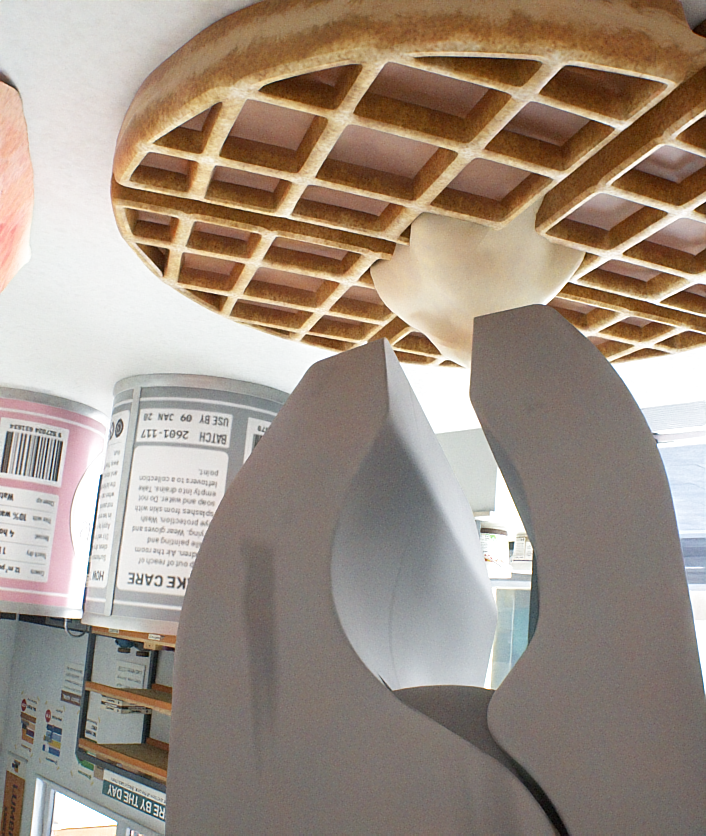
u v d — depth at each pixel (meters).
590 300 0.227
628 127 0.156
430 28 0.129
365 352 0.155
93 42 0.161
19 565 0.443
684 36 0.130
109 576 0.388
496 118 0.147
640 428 0.115
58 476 0.463
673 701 0.088
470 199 0.185
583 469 0.112
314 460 0.135
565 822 0.084
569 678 0.094
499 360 0.138
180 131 0.167
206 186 0.183
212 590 0.122
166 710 4.902
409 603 0.146
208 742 0.106
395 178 0.180
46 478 0.458
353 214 0.197
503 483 3.342
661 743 0.086
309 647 0.109
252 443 0.401
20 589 0.441
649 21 0.130
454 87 0.149
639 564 0.099
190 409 0.395
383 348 0.154
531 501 0.112
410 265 0.204
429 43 0.130
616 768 0.086
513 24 0.128
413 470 0.146
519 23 0.127
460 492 0.191
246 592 0.119
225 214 0.199
